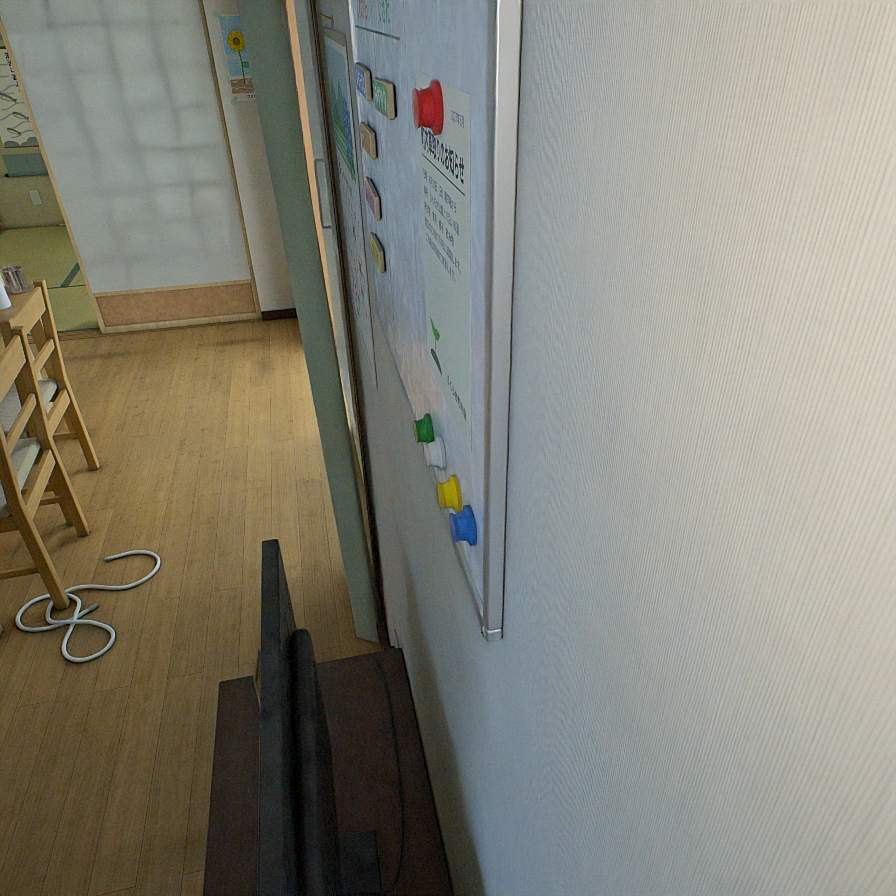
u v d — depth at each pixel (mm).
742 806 208
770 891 200
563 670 369
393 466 1206
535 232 317
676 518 223
